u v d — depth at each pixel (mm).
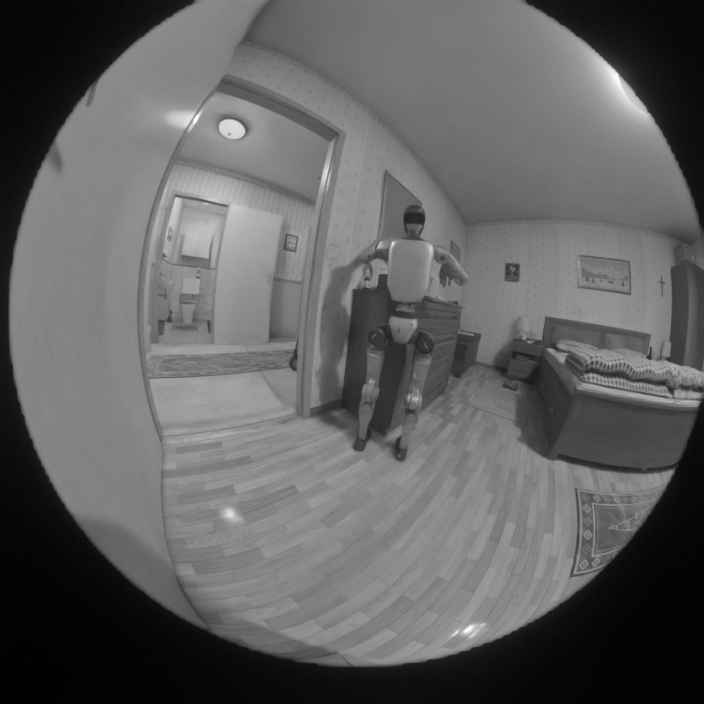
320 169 2062
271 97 618
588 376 610
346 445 912
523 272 2287
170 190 1438
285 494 535
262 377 1572
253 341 2483
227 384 1294
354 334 1260
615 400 393
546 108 488
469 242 2943
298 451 806
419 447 927
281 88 626
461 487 608
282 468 671
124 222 254
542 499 387
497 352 2561
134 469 199
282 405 1205
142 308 525
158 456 403
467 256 2980
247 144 1472
